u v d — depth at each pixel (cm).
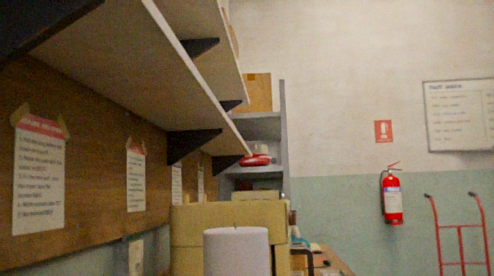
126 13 45.6
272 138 341.7
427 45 352.7
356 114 349.9
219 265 43.0
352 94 352.3
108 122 83.7
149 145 110.2
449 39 351.9
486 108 341.1
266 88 253.0
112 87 75.6
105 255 83.3
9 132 52.2
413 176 340.0
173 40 55.8
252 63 362.5
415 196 337.8
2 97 51.2
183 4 107.4
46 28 38.9
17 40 38.9
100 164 78.9
